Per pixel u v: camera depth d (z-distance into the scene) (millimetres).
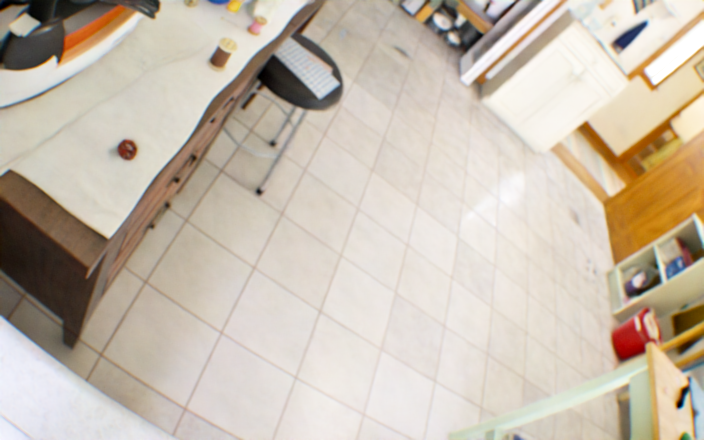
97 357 1055
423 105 2689
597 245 3264
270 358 1355
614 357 2605
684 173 3069
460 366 1787
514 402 1860
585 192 3663
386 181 2113
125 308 1170
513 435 1381
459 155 2628
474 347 1891
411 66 2877
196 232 1428
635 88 4242
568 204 3279
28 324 978
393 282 1814
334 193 1877
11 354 188
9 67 418
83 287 748
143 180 533
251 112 1840
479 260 2222
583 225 3270
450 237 2177
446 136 2654
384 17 3064
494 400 1797
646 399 997
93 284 728
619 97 4368
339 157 2008
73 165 483
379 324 1665
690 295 2565
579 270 2853
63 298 826
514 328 2119
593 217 3496
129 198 510
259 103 1894
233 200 1574
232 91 703
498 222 2510
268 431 1226
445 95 2939
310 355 1439
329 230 1760
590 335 2538
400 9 3318
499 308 2126
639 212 3337
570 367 2245
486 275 2195
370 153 2149
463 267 2120
